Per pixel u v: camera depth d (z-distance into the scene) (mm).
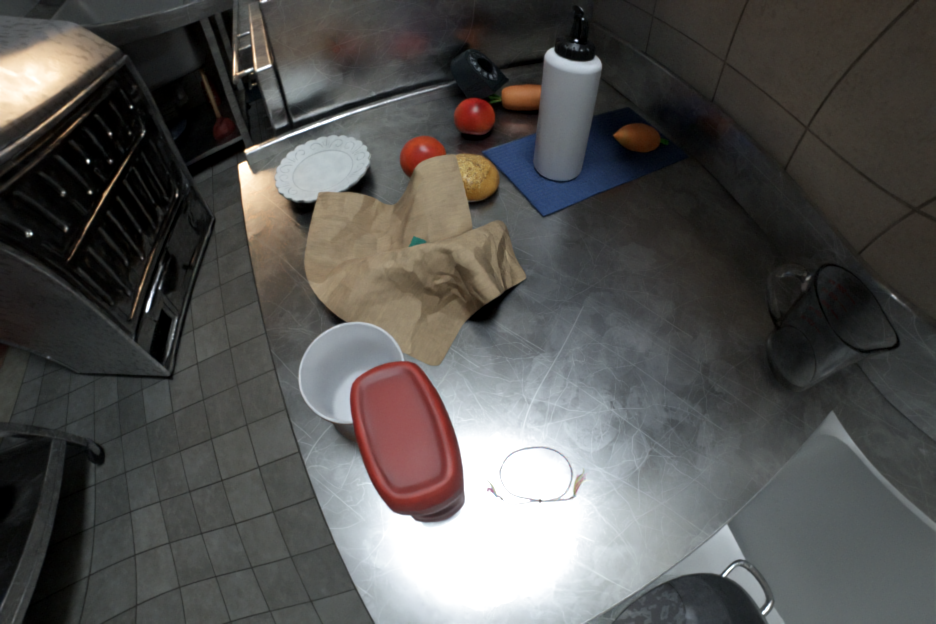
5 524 862
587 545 322
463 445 371
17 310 857
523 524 334
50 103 749
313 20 461
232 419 1256
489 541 327
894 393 358
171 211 1325
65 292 805
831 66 321
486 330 430
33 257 723
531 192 523
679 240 491
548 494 347
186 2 1219
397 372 231
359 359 372
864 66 300
